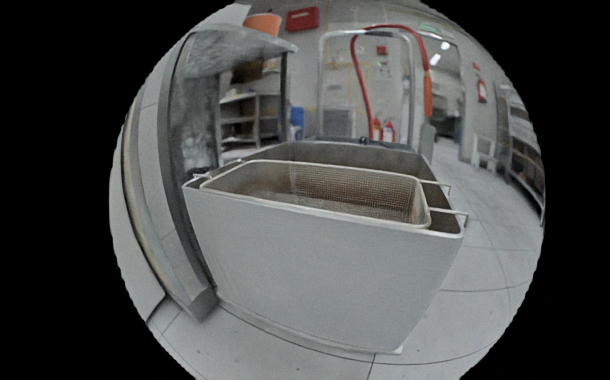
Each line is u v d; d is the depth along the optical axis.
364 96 0.744
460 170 2.036
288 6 2.015
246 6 0.338
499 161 2.031
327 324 0.285
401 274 0.197
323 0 1.853
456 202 1.209
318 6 1.995
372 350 0.287
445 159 2.526
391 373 0.318
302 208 0.219
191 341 0.333
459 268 0.646
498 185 1.655
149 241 0.275
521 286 0.391
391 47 2.128
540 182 1.175
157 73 0.170
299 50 2.554
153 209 0.290
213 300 0.487
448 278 0.609
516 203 1.212
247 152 2.560
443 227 0.238
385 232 0.183
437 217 0.278
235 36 0.411
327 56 2.452
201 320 0.419
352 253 0.205
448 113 5.679
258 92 2.423
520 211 1.058
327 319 0.277
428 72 0.465
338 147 0.590
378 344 0.275
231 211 0.242
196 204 0.270
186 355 0.263
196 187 0.313
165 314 0.376
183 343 0.306
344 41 2.296
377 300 0.224
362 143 0.721
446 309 0.483
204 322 0.423
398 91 2.433
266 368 0.334
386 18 1.836
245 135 3.300
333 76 2.628
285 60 0.744
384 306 0.226
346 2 1.826
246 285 0.313
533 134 0.723
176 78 0.279
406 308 0.216
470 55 1.583
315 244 0.216
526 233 0.751
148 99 0.192
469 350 0.288
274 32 0.609
